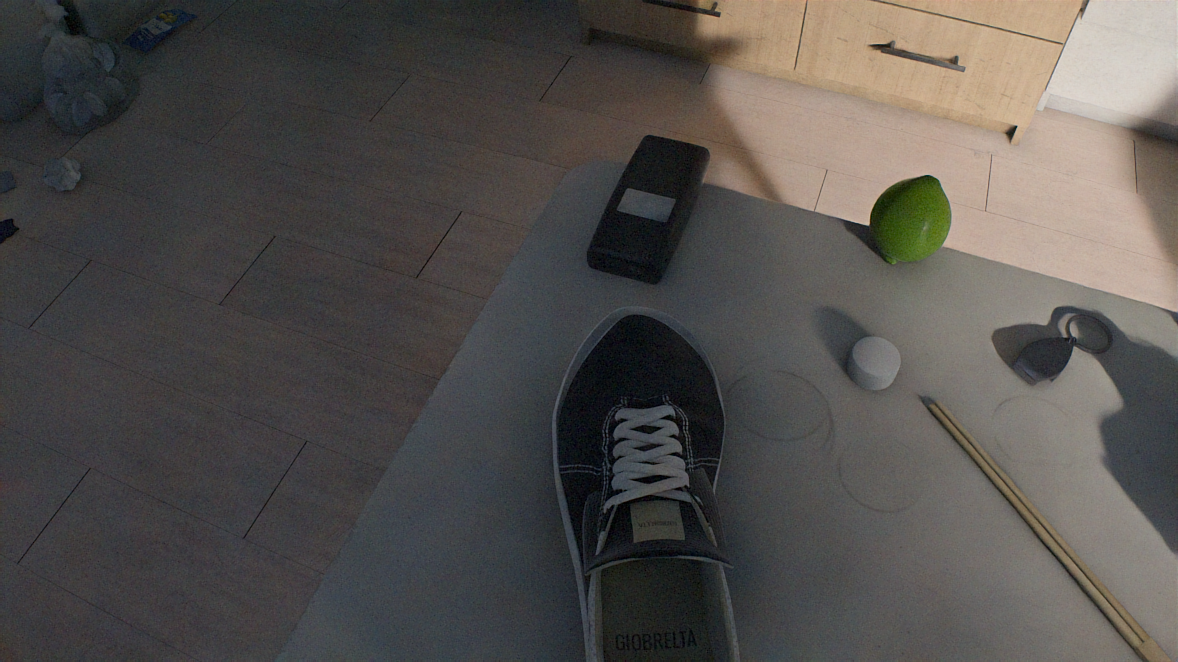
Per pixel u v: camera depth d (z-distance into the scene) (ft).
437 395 1.746
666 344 1.590
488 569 1.514
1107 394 1.692
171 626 3.826
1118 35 5.262
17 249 5.400
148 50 6.736
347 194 5.586
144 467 4.358
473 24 6.779
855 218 5.317
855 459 1.625
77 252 5.357
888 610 1.439
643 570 1.423
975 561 1.486
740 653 1.406
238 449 4.415
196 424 4.517
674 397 1.503
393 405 4.562
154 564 4.020
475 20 6.815
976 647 1.390
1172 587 1.432
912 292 1.876
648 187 2.002
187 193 5.660
